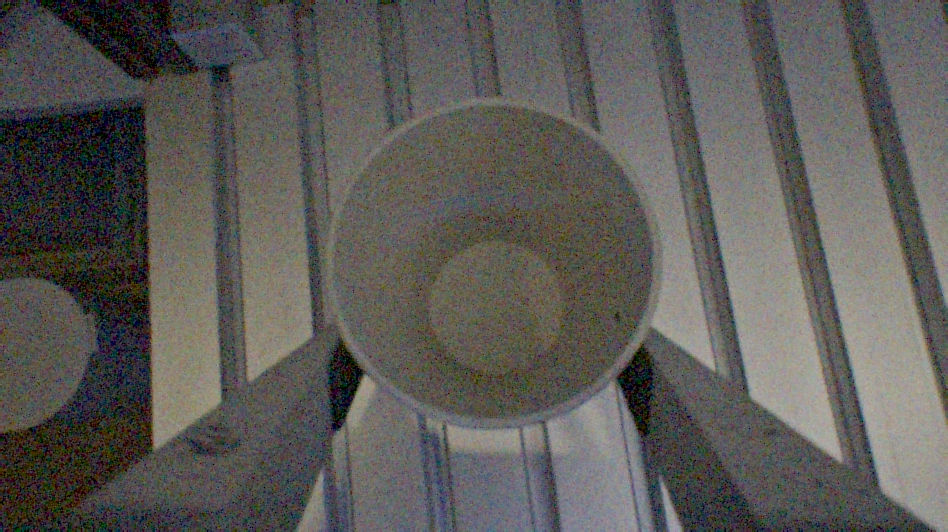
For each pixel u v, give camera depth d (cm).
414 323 22.3
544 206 20.8
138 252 94.6
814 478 9.4
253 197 27.4
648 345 14.5
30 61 60.0
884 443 24.0
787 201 27.1
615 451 24.5
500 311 25.2
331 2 28.9
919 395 24.2
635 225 15.8
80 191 85.3
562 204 19.8
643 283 15.3
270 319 26.4
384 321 18.5
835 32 27.0
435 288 25.5
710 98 26.9
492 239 25.5
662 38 28.8
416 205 19.6
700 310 25.3
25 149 76.0
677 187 26.3
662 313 25.4
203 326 26.5
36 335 75.4
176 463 9.9
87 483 100.7
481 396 18.0
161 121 28.3
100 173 90.1
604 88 27.3
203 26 26.0
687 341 25.1
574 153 16.6
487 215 22.9
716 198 26.1
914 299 24.9
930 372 24.3
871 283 25.1
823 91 26.6
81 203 85.3
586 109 28.4
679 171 26.5
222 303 26.8
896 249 25.2
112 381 80.4
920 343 24.5
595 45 27.7
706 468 10.4
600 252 19.0
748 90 26.8
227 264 27.8
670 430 12.5
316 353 14.2
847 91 26.5
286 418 11.2
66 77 59.4
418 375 17.5
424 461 25.0
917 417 24.1
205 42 26.6
